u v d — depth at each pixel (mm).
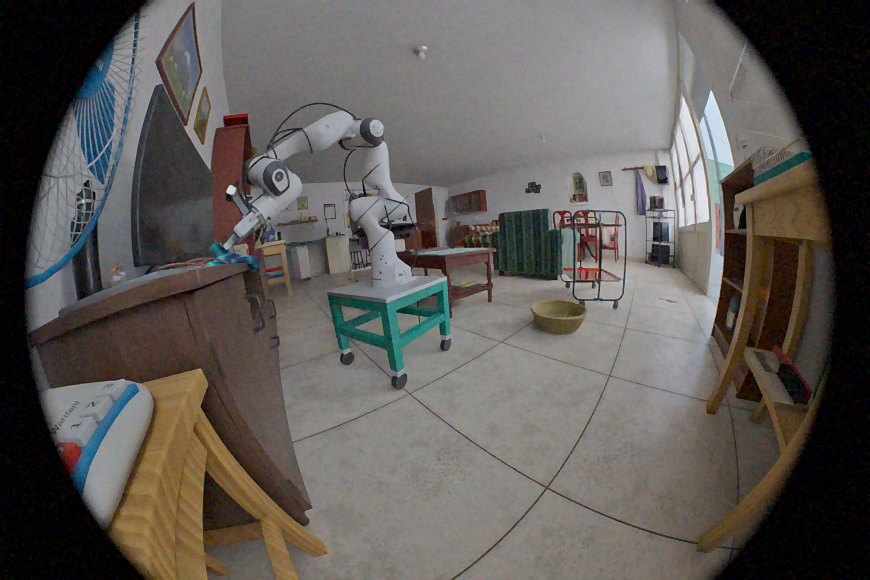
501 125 2800
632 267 2785
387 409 708
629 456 332
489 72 1549
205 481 142
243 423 200
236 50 584
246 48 622
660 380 538
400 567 203
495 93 1943
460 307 1768
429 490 397
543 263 2392
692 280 1649
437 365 975
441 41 1117
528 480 381
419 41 1107
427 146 3626
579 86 1486
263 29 530
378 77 1560
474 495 371
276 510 177
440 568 201
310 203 4747
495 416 627
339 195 5162
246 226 453
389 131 2864
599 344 918
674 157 1926
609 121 2044
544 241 2317
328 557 202
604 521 205
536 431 531
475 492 379
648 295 1451
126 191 204
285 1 376
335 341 1303
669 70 575
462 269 3762
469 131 3055
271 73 1038
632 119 1762
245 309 431
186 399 107
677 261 2592
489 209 6159
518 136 3167
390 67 1429
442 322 1058
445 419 644
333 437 569
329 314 1873
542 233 2311
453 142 3504
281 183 521
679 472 197
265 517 151
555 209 4624
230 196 441
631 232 3322
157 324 128
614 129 2225
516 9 668
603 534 176
